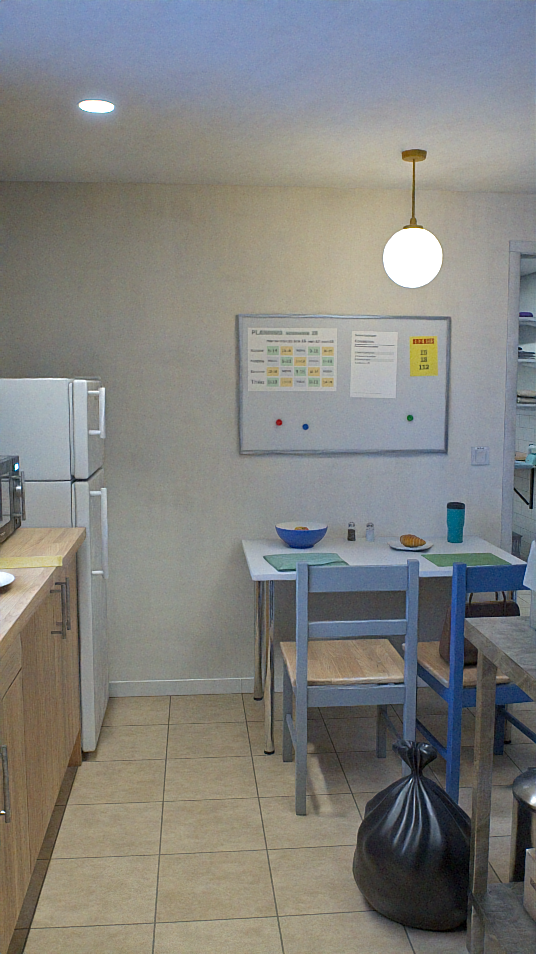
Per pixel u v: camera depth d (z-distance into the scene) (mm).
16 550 2579
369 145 2989
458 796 2720
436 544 3636
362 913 2214
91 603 3064
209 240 3608
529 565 1836
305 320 3673
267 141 2945
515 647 1723
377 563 3246
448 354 3745
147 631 3771
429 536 3848
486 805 1954
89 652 3073
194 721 3510
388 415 3755
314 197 3630
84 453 2991
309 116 2666
